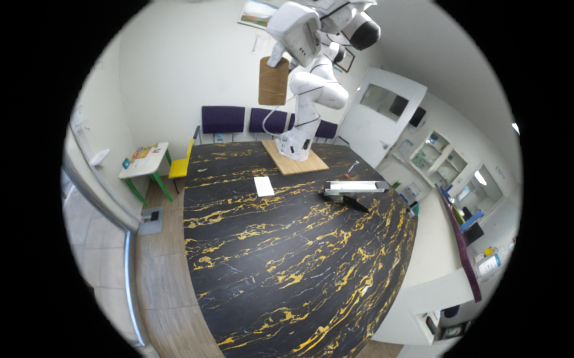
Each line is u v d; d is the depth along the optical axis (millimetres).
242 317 139
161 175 1031
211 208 293
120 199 364
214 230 255
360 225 415
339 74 1187
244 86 926
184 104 741
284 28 84
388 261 318
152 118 611
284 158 559
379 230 423
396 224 487
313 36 128
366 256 320
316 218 384
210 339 280
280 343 111
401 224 500
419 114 1382
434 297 138
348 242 346
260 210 344
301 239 316
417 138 1596
